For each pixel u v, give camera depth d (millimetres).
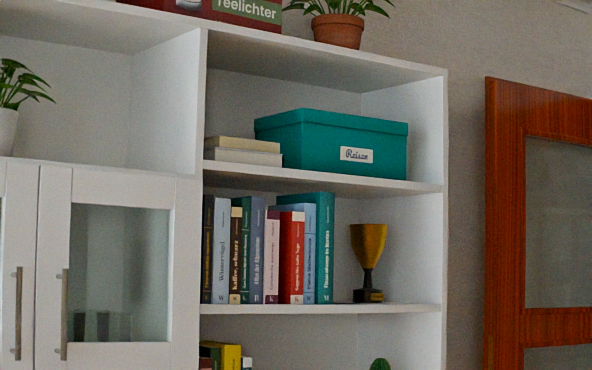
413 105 2308
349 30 2189
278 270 1987
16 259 1557
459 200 2705
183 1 1865
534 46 2966
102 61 2032
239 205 1899
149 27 1840
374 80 2305
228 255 1857
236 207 1878
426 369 2199
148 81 1997
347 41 2189
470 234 2723
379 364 2184
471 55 2781
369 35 2541
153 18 1775
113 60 2048
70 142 1974
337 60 2102
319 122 2057
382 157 2155
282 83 2322
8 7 1689
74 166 1658
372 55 2102
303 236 1975
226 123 2216
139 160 2000
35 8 1699
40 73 1941
